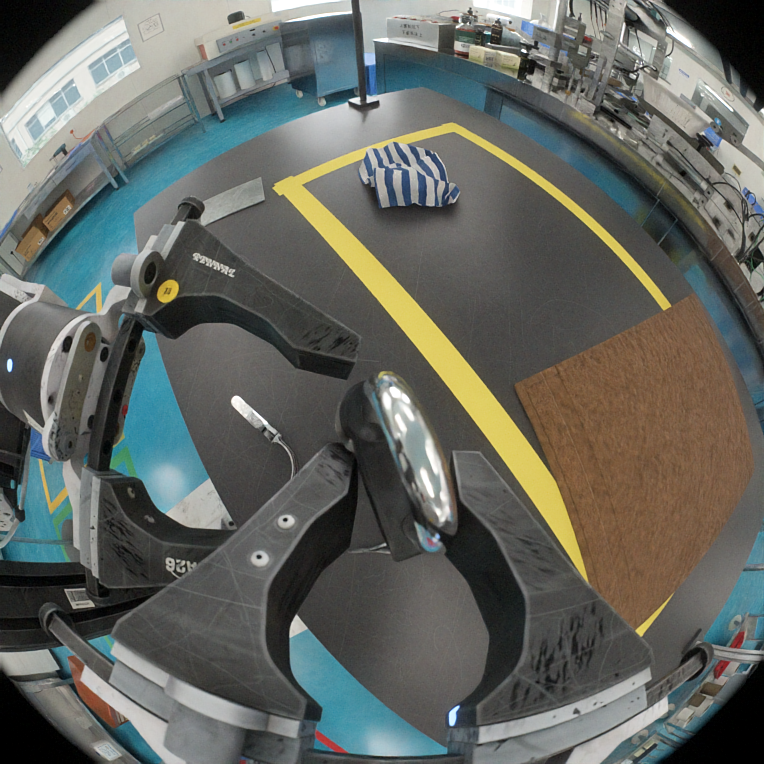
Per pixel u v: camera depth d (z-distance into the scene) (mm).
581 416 332
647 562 259
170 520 95
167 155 1933
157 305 90
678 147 376
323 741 633
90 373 81
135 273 79
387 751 606
